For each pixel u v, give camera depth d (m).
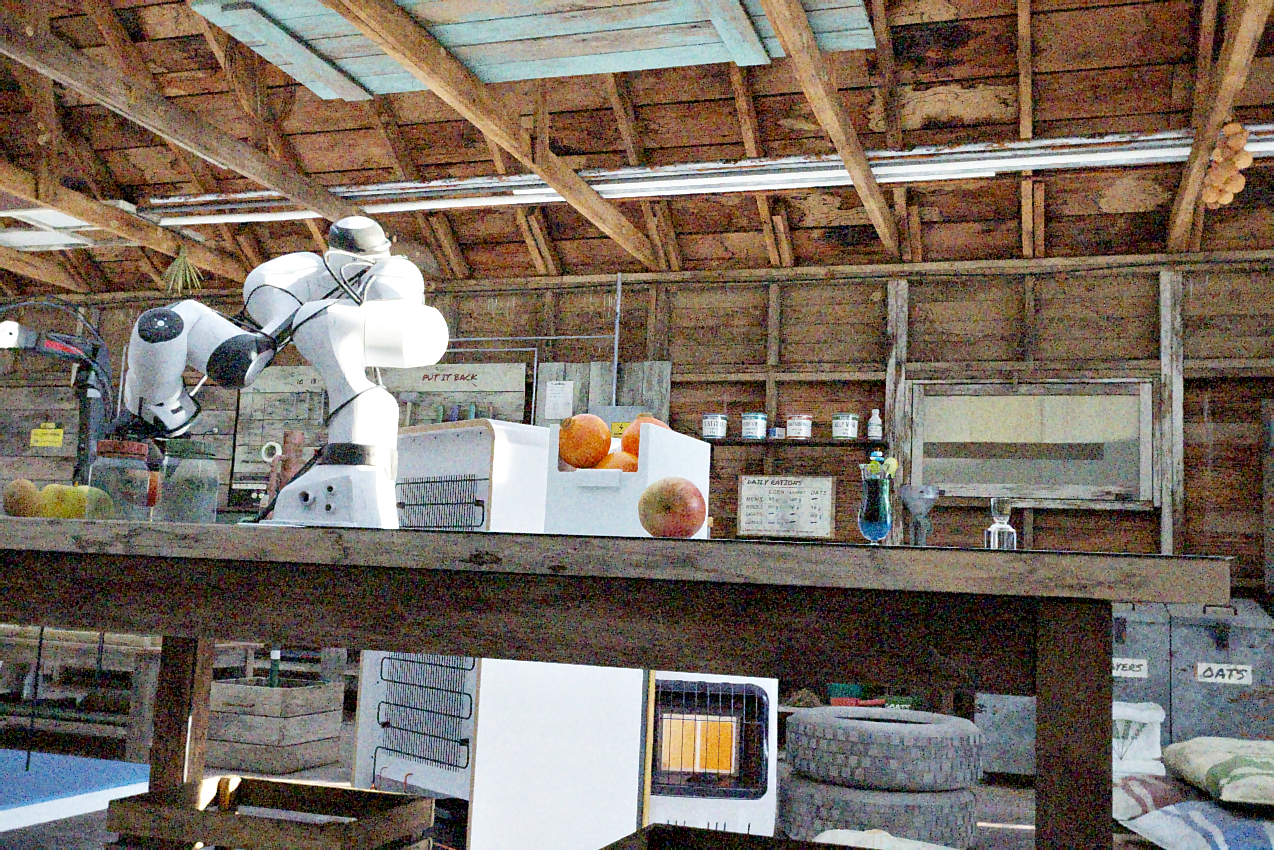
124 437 2.102
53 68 4.106
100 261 7.479
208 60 6.105
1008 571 1.177
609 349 6.521
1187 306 5.649
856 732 3.520
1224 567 1.119
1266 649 4.677
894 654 1.272
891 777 3.477
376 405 2.032
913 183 5.221
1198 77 4.906
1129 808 3.389
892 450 5.897
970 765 3.566
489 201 5.746
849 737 3.526
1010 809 4.409
